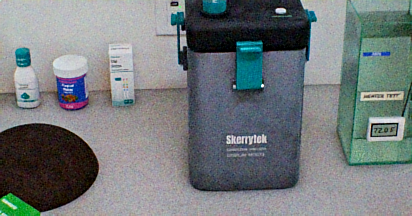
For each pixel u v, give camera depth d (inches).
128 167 57.24
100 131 61.78
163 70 67.56
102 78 67.62
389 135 55.72
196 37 49.01
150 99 66.41
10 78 67.19
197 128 52.28
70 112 64.49
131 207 52.94
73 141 56.20
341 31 66.71
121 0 64.47
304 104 65.52
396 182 55.41
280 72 50.50
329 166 57.24
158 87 68.28
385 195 54.03
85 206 53.06
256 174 53.98
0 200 48.91
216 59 49.86
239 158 53.30
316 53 67.53
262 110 51.71
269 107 51.63
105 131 61.78
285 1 51.89
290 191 54.50
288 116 52.02
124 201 53.54
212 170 53.66
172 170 56.87
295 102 51.69
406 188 54.75
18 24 64.99
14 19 64.77
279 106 51.63
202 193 54.33
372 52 53.21
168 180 55.75
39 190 52.45
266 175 54.06
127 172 56.67
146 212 52.44
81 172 54.57
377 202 53.32
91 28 65.47
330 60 67.90
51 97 66.80
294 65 50.36
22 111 64.67
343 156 58.42
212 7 49.29
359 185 55.10
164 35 66.08
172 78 67.95
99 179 55.90
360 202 53.33
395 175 56.18
